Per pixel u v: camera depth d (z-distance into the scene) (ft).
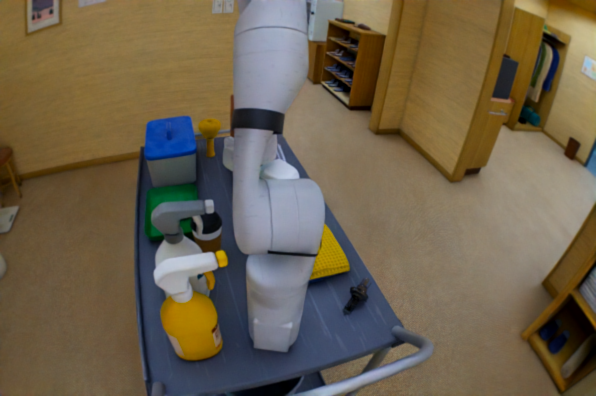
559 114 13.024
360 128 10.840
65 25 5.262
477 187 8.879
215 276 2.247
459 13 7.040
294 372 1.758
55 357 3.727
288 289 1.471
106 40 6.021
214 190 2.987
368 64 10.916
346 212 7.392
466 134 7.966
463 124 8.036
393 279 6.005
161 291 2.077
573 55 10.995
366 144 9.993
